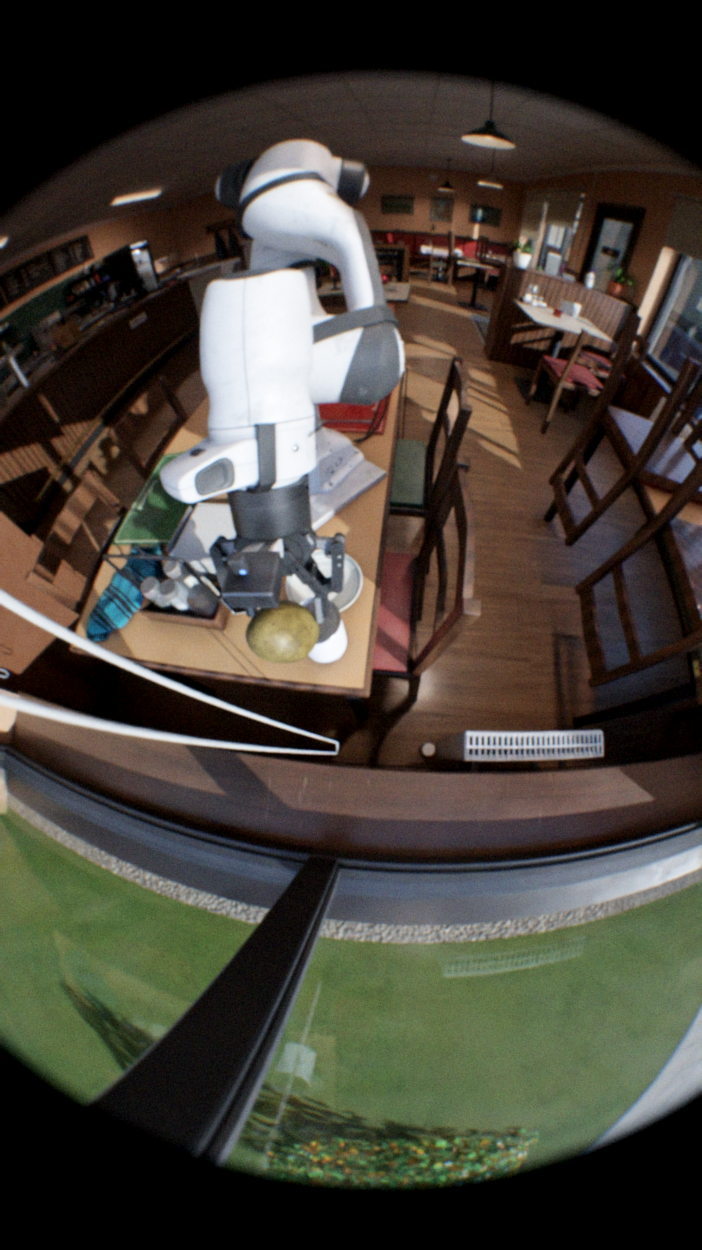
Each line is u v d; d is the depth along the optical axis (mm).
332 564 321
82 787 560
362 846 600
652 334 1572
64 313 1868
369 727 1270
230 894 539
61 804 532
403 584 980
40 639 850
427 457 1229
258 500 247
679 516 781
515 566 1551
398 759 1225
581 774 647
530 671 1356
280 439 216
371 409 890
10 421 1109
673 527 672
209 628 623
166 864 547
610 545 1626
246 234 187
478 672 1354
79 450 1955
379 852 595
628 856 512
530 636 1415
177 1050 58
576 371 1661
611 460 1938
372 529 715
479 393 2172
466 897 539
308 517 290
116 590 644
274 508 255
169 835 534
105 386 1937
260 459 213
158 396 918
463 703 1306
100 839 550
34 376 1248
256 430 204
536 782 646
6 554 654
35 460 1489
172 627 626
